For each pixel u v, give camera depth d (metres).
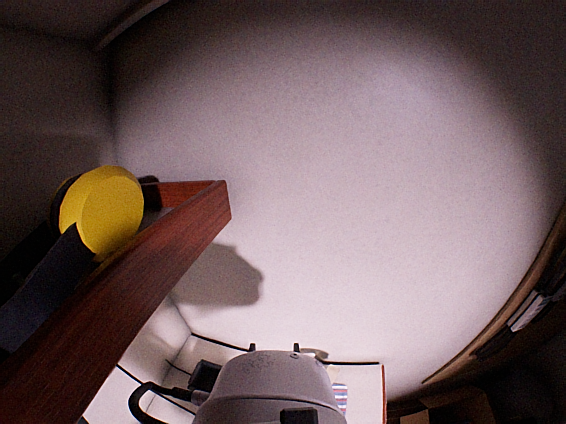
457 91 0.119
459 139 0.143
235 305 0.352
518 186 0.128
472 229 0.181
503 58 0.067
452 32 0.083
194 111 0.199
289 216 0.237
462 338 0.288
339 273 0.261
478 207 0.167
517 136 0.103
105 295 0.070
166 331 0.381
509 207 0.146
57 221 0.103
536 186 0.110
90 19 0.077
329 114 0.174
